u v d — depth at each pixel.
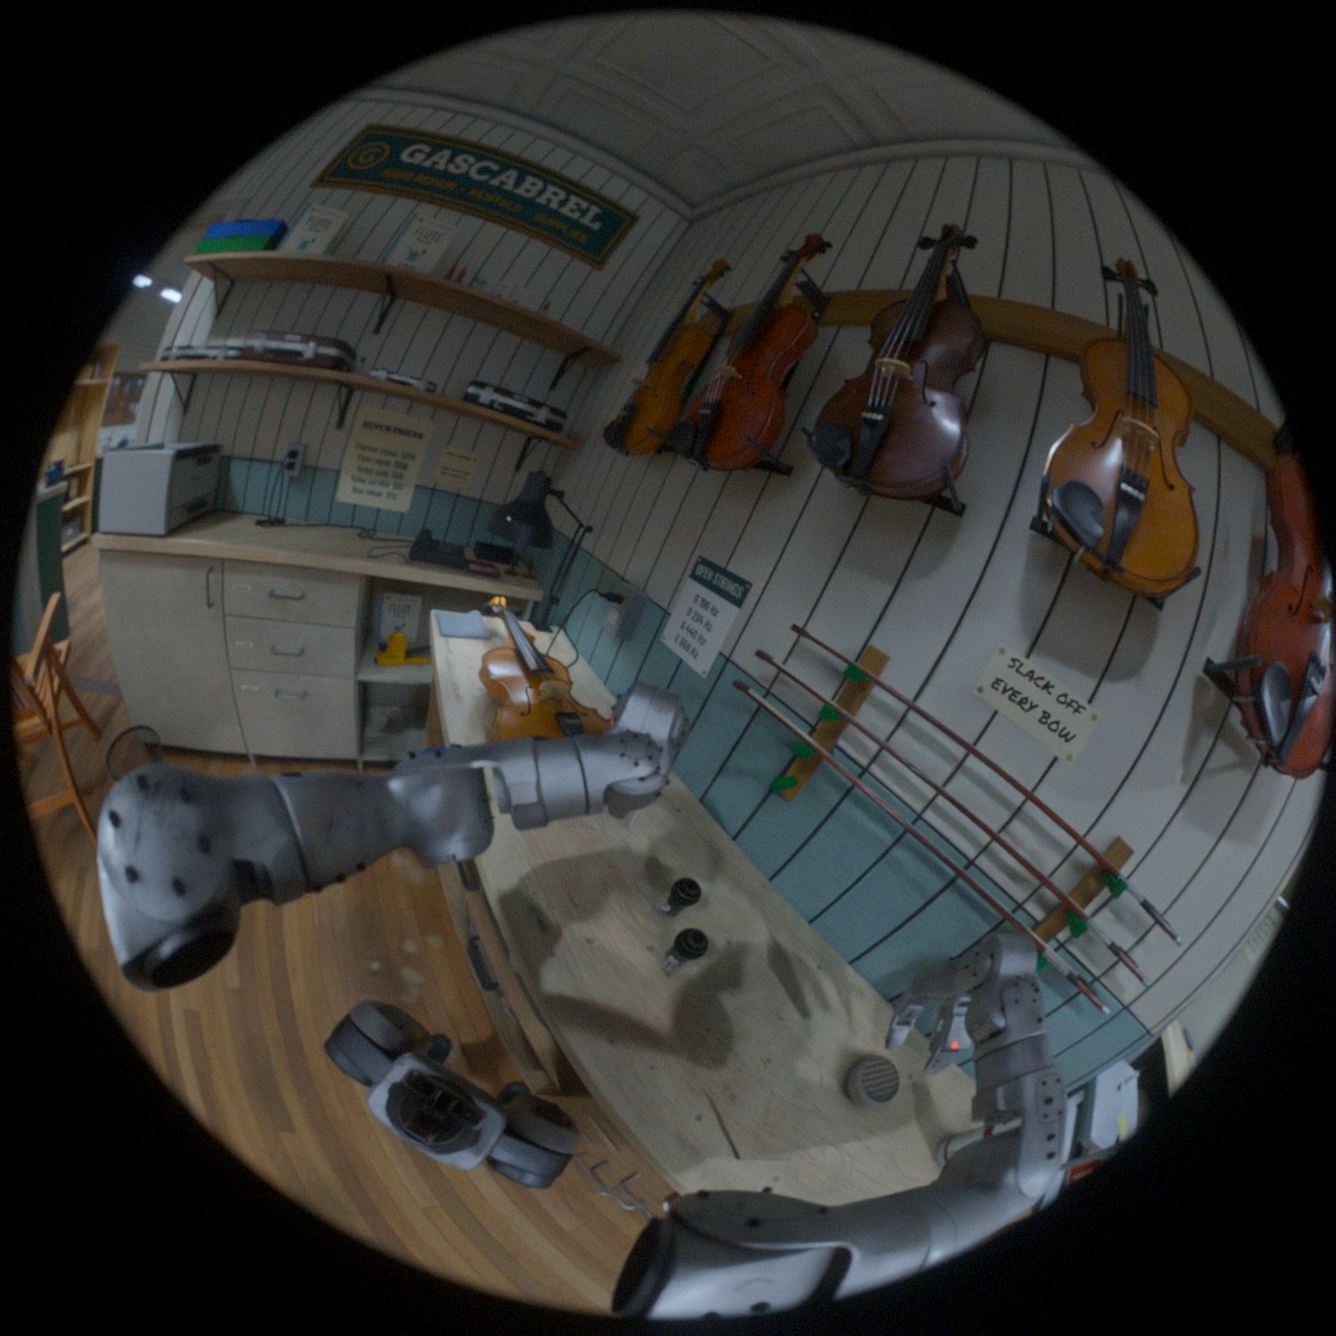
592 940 0.333
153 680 0.388
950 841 0.347
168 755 0.485
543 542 0.717
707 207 0.736
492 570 1.143
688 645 0.706
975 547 0.351
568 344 0.943
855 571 0.477
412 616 1.239
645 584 0.825
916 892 0.363
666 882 0.452
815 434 0.381
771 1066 0.233
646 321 0.981
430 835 0.179
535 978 0.266
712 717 0.653
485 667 0.589
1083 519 0.175
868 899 0.409
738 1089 0.203
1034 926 0.228
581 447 1.175
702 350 0.611
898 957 0.354
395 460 0.968
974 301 0.258
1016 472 0.298
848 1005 0.324
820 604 0.516
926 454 0.299
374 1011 0.211
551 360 1.072
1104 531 0.166
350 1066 0.128
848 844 0.447
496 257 0.686
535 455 1.274
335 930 0.600
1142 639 0.186
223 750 0.672
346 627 0.879
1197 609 0.118
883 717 0.436
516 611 0.822
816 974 0.369
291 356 0.401
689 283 0.821
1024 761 0.294
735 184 0.586
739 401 0.486
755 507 0.614
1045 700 0.281
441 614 0.824
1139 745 0.181
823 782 0.491
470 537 1.308
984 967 0.155
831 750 0.488
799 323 0.409
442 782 0.188
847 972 0.379
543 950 0.298
